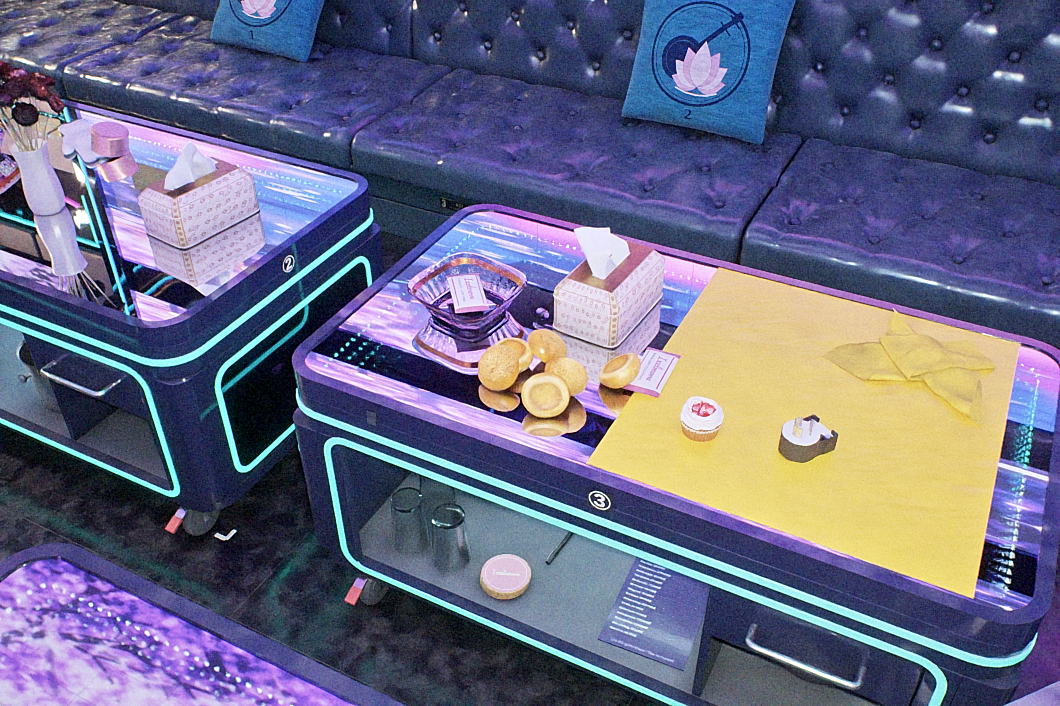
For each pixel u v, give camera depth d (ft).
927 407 5.140
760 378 5.335
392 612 6.484
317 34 11.437
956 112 8.645
